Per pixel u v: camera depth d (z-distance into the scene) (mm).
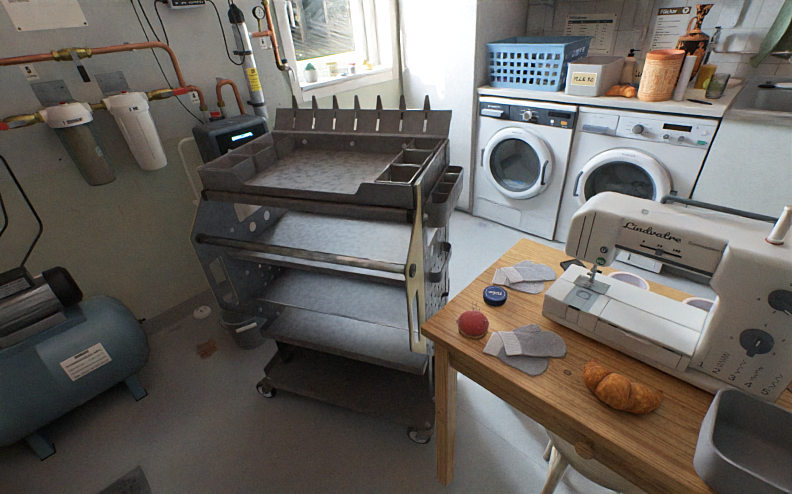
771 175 1588
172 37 1606
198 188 1910
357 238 1275
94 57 1449
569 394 708
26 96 1352
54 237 1557
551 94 2041
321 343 1373
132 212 1733
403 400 1416
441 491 1259
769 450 596
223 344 1897
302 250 979
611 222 695
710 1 1897
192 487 1328
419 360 1276
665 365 709
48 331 1379
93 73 1462
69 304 1417
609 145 1969
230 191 1082
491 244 2477
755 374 625
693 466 589
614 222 691
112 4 1435
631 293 814
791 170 1540
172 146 1761
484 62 2299
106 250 1708
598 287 836
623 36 2202
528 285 971
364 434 1446
